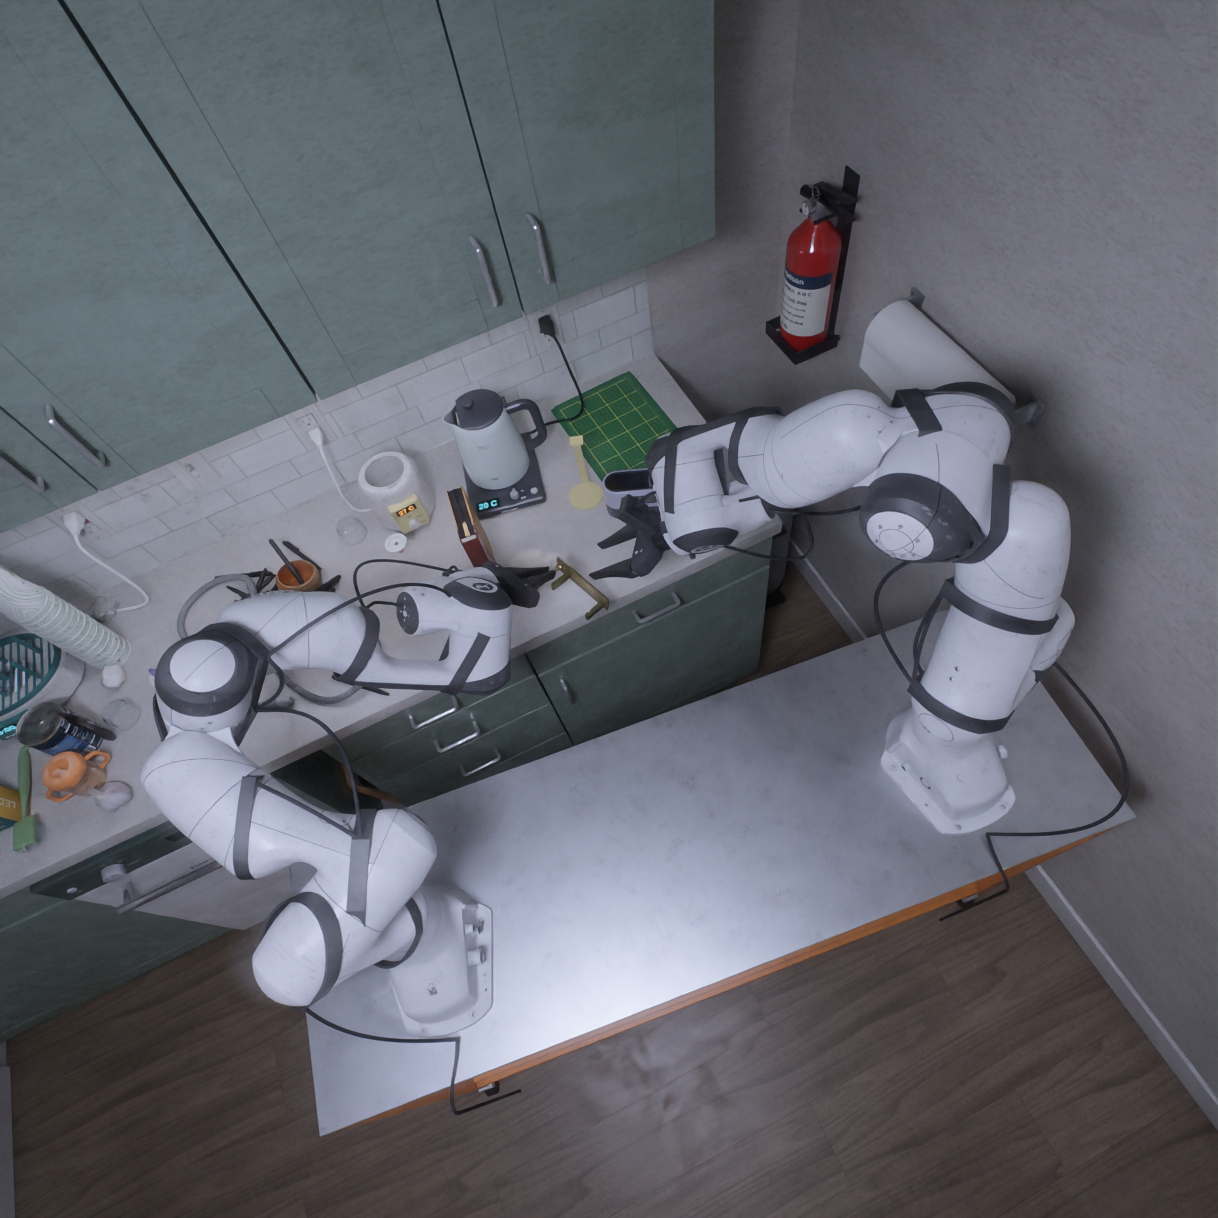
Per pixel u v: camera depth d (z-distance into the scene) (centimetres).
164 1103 197.0
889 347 133.2
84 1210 187.4
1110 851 160.8
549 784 130.7
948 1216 167.0
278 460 161.0
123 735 148.8
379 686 110.2
